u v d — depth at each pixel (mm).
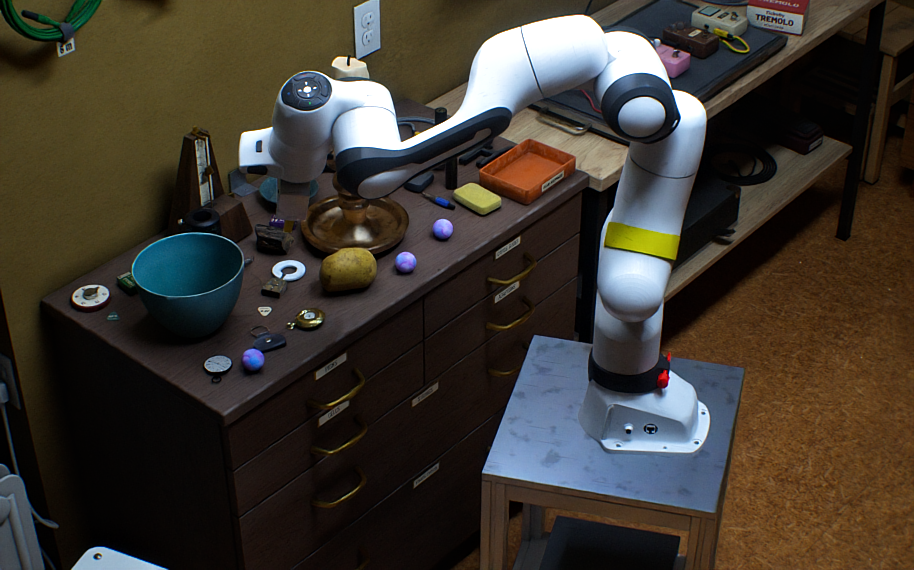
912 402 3641
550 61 2156
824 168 3959
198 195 2685
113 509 2822
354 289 2626
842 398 3657
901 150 4283
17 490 2586
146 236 2758
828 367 3756
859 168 4098
